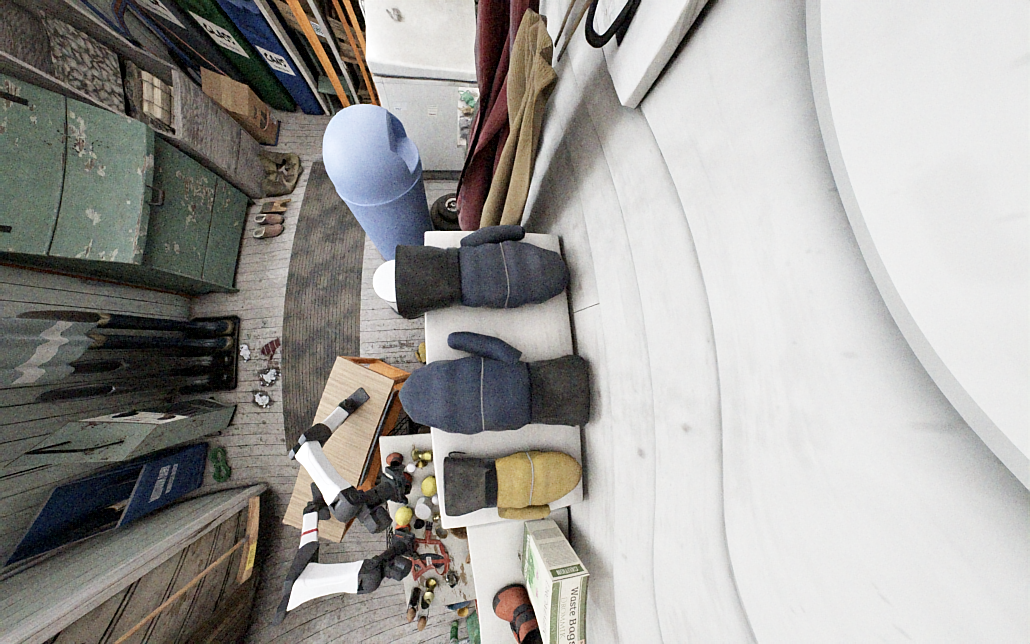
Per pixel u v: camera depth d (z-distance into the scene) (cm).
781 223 10.3
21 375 75.7
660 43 13.7
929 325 7.4
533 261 32.4
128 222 93.9
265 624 114.6
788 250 10.1
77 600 76.3
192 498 116.9
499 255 31.7
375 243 135.1
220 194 122.6
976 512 7.7
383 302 159.5
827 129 8.9
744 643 13.3
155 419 95.3
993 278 6.9
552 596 24.2
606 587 27.7
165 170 104.9
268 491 113.7
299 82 144.7
